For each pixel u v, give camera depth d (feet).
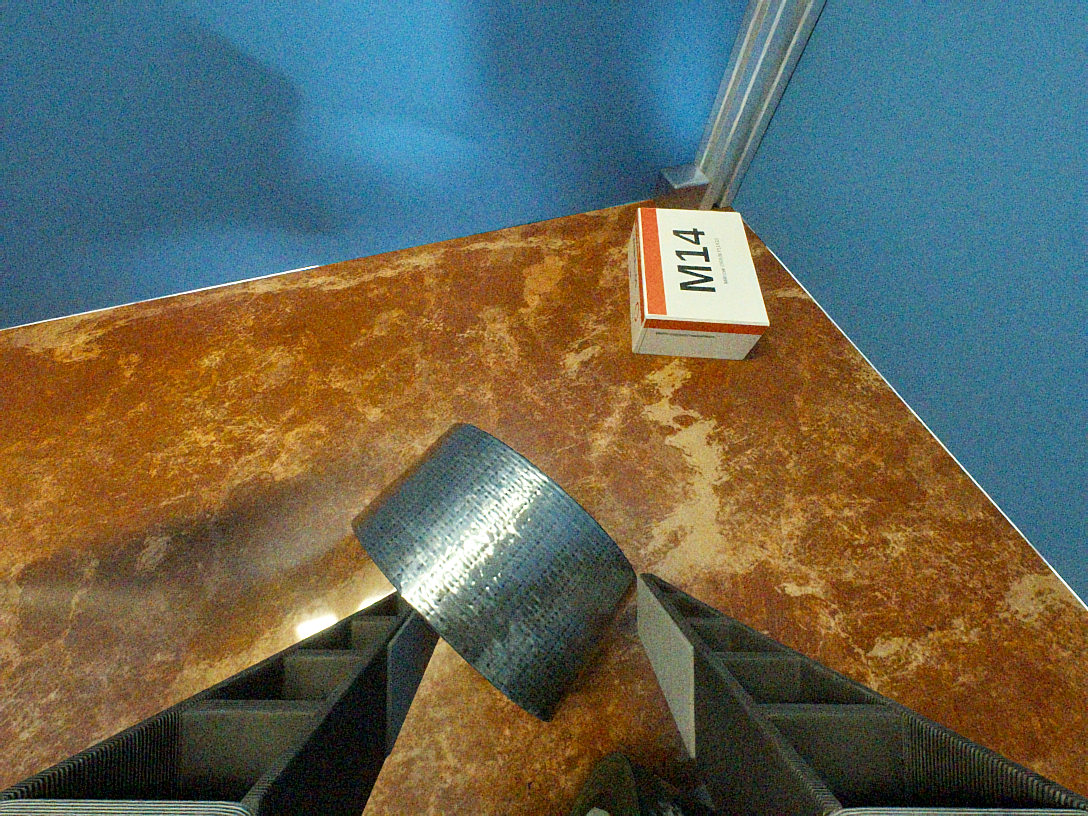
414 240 0.977
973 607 0.593
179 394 0.781
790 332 0.854
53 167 0.663
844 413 0.756
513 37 0.700
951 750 0.179
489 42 0.695
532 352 0.829
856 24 0.680
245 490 0.685
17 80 0.572
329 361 0.820
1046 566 0.621
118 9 0.545
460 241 1.002
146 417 0.756
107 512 0.667
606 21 0.720
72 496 0.681
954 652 0.565
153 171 0.708
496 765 0.507
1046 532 0.613
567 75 0.774
